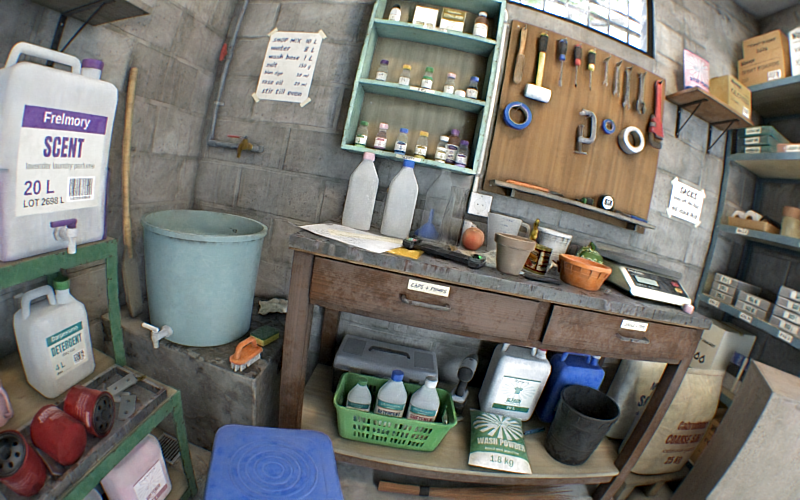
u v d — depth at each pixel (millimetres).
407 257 829
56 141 408
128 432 503
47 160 398
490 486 1080
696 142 1207
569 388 1124
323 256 835
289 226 1410
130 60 789
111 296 642
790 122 912
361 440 996
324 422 1061
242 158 1370
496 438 1017
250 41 1271
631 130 1168
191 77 1143
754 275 1185
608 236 1329
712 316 1354
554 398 1212
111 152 844
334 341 1420
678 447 927
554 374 1250
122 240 989
